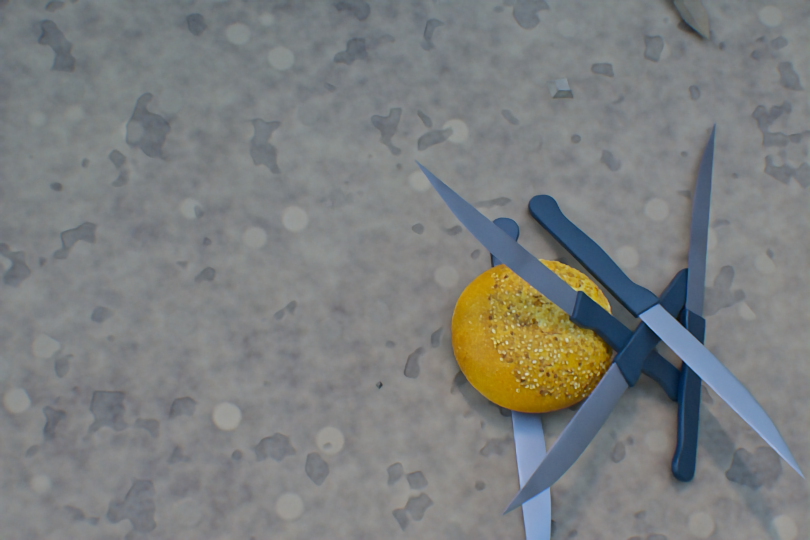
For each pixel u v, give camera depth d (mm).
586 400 663
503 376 679
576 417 655
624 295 706
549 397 684
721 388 680
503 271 696
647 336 699
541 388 680
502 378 679
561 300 671
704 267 740
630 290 708
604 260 718
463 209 641
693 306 728
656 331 696
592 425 661
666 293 717
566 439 647
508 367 677
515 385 679
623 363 683
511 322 679
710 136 764
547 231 730
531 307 682
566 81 762
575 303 677
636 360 690
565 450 646
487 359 680
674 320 702
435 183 632
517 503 619
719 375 684
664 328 698
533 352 676
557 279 672
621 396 680
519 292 685
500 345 678
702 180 752
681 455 699
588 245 723
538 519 688
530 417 704
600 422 666
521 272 657
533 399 682
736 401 676
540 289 663
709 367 687
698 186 748
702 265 739
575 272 703
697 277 735
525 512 688
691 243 736
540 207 735
